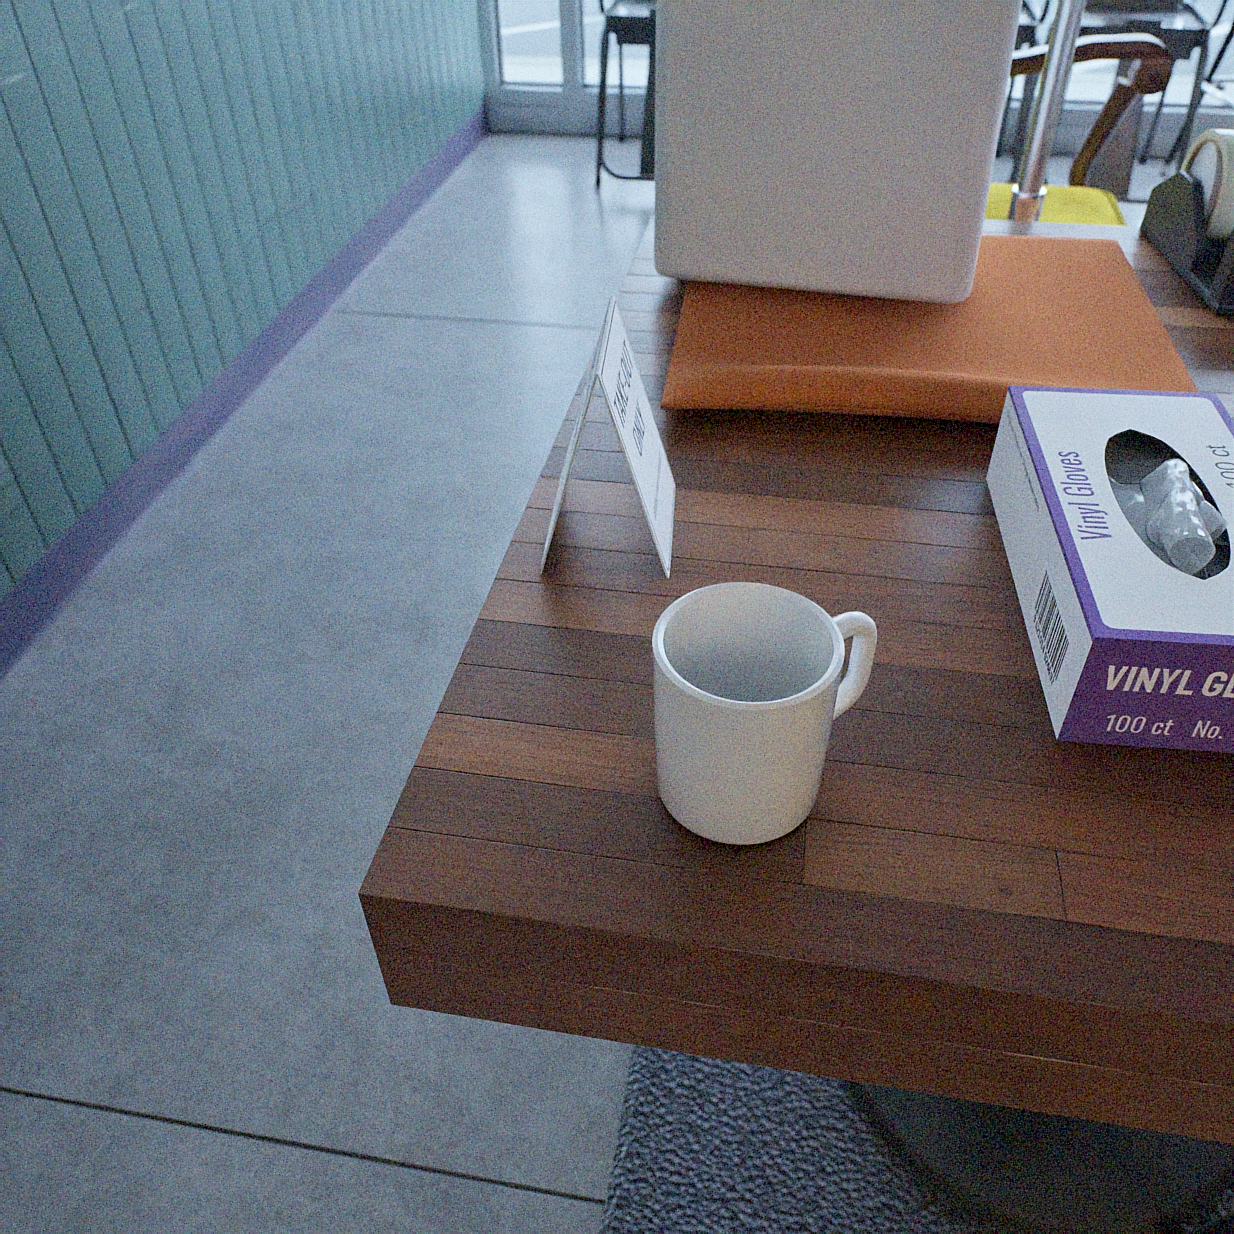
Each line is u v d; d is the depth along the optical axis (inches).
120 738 62.59
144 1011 49.40
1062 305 36.09
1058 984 17.18
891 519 26.98
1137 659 19.62
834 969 17.58
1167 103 135.34
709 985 18.58
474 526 78.22
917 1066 19.06
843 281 35.25
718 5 31.60
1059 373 32.47
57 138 66.94
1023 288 37.18
